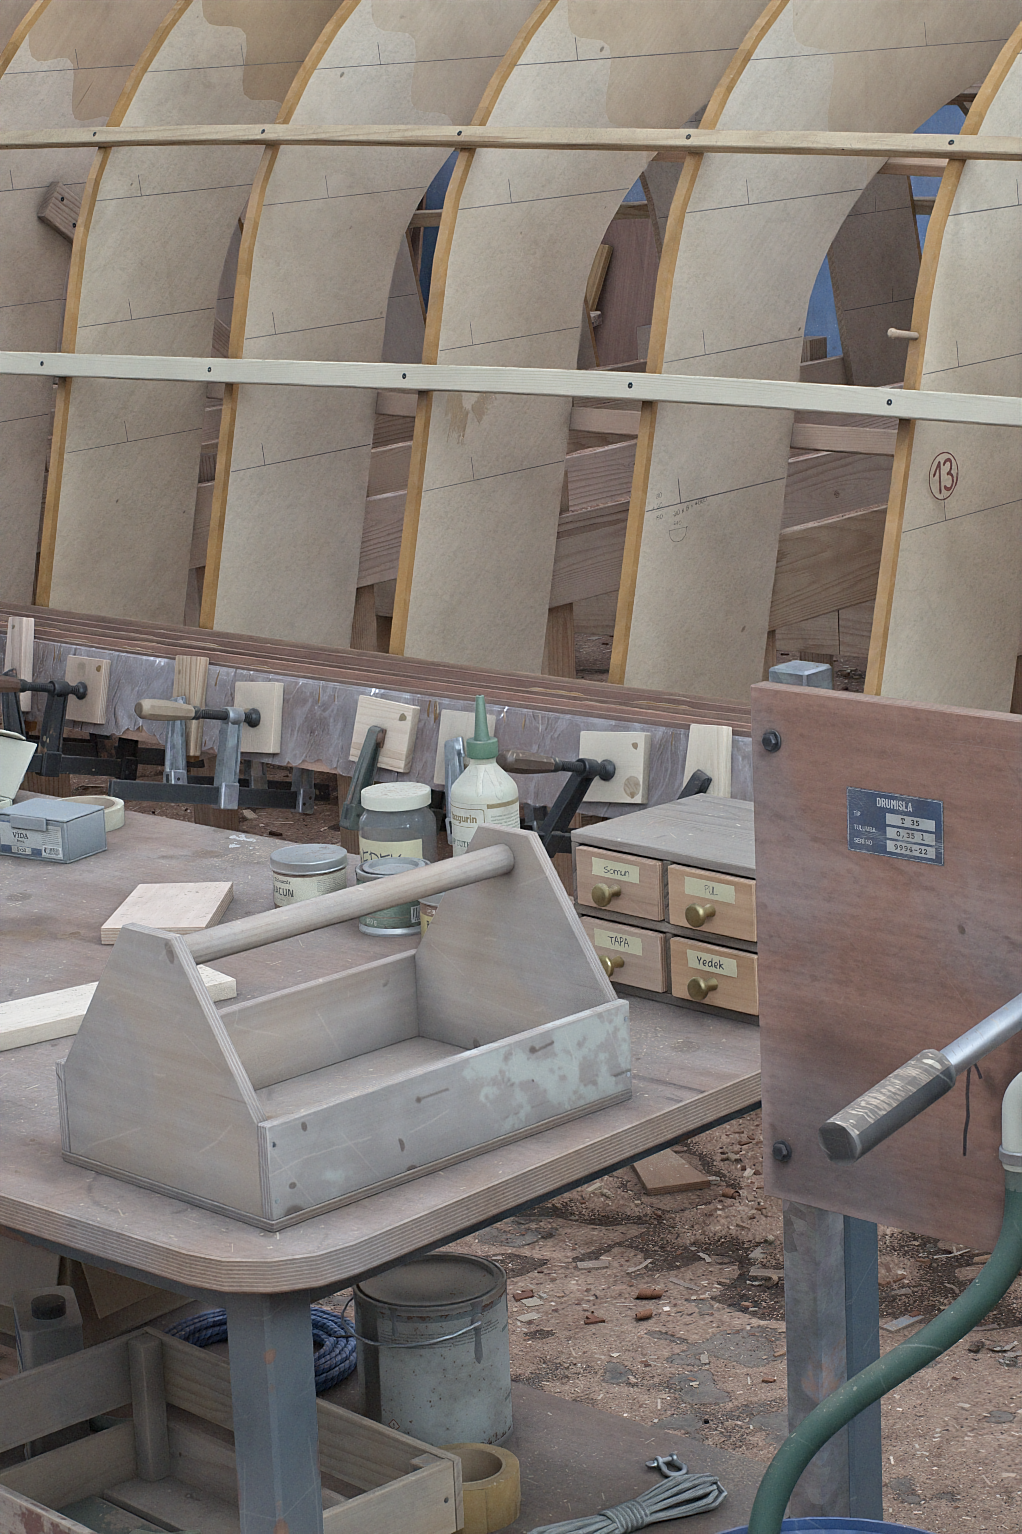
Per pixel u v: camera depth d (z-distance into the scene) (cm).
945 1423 400.0
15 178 596.9
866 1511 324.9
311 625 544.6
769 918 255.2
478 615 510.8
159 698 521.4
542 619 523.0
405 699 485.2
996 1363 416.4
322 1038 292.7
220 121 575.5
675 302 470.3
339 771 493.4
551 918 285.9
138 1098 266.4
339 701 494.1
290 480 537.0
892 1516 376.7
